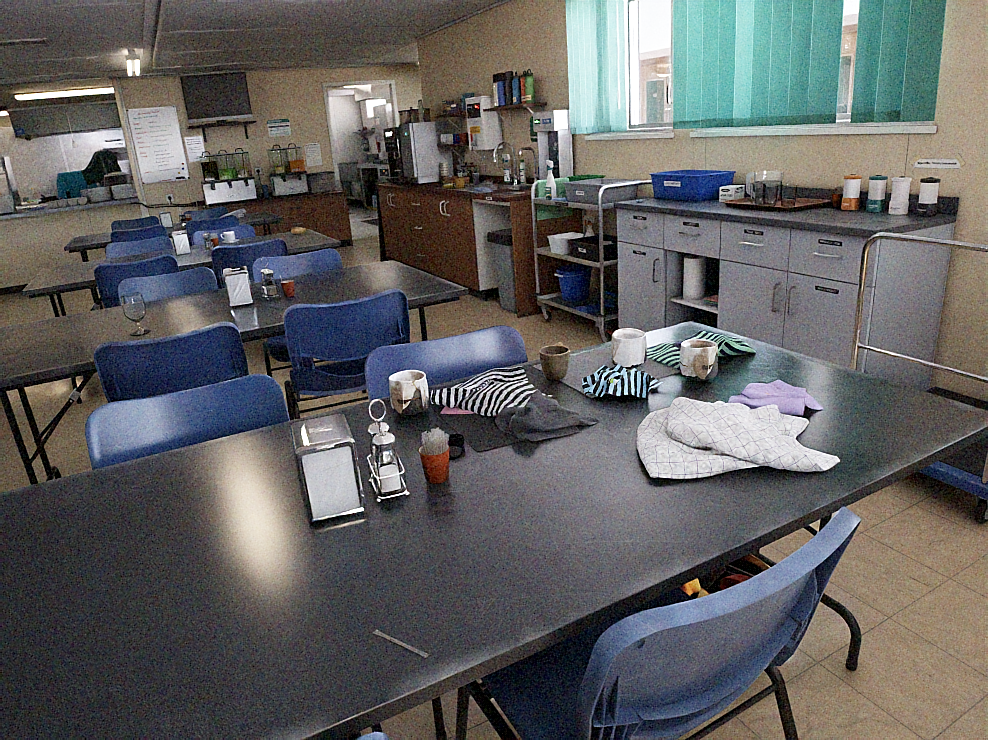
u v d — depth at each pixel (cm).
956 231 263.4
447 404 147.4
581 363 173.0
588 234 461.5
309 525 109.6
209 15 477.6
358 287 284.1
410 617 86.8
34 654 83.8
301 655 81.4
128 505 119.9
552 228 487.1
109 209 799.1
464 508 111.3
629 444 128.7
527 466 123.4
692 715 101.1
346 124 1448.2
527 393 148.9
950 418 128.0
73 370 208.3
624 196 402.2
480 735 154.4
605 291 478.1
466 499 114.0
